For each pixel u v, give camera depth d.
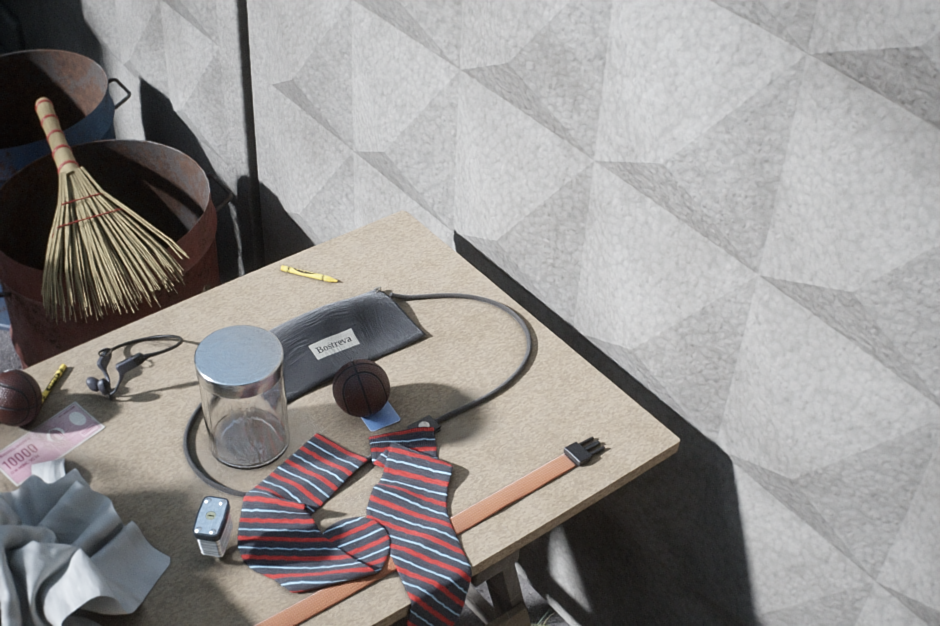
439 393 1.593
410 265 1.799
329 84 2.085
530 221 1.732
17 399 1.455
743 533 1.611
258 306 1.710
